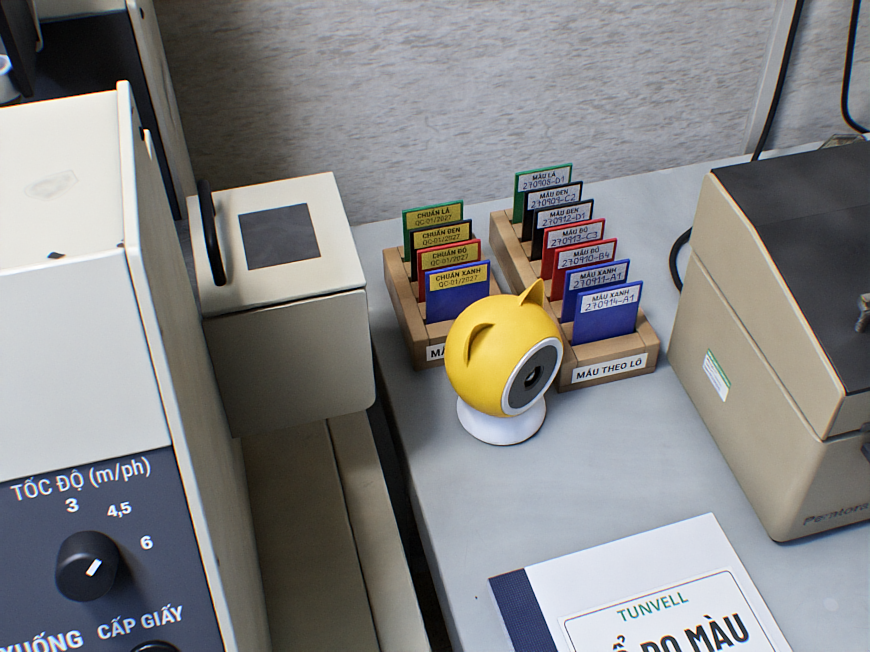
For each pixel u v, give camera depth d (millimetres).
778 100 847
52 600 342
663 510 647
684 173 904
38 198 330
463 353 632
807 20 869
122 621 352
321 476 657
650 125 907
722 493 656
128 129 351
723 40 860
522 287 757
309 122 804
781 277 551
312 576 604
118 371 318
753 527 637
